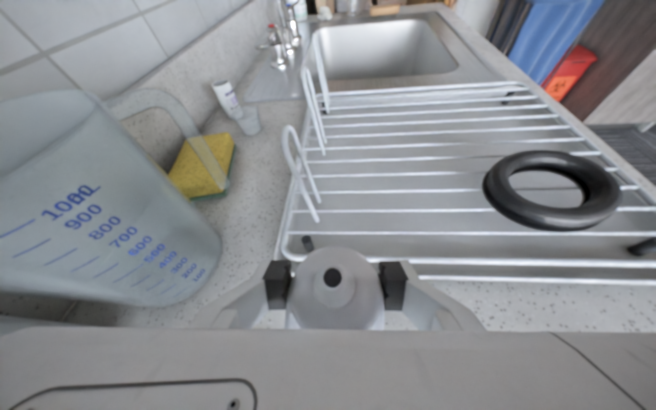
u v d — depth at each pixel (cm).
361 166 28.2
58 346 5.3
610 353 5.0
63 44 21.1
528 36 126.7
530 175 24.9
